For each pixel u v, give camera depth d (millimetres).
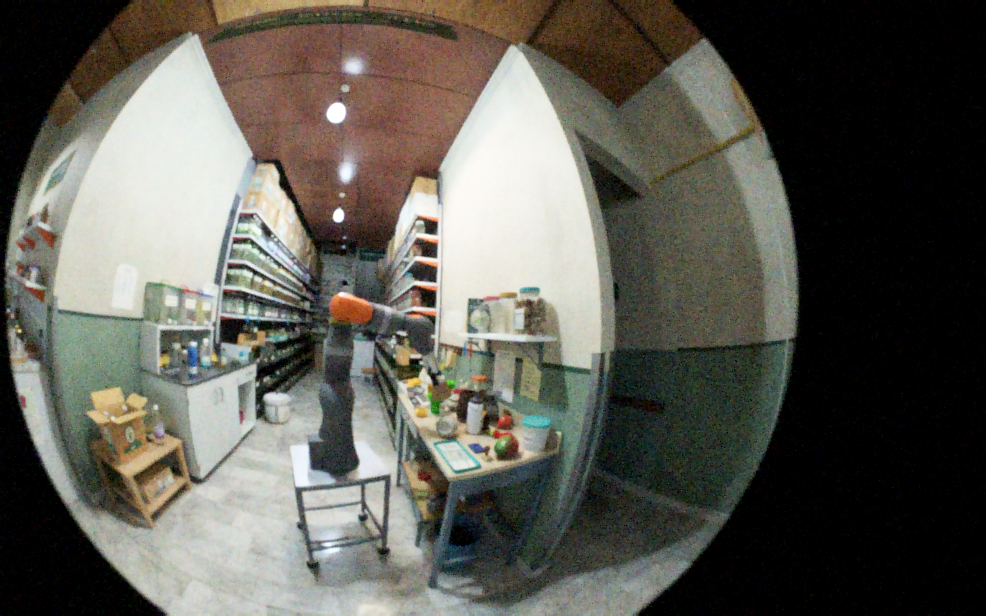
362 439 2402
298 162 2628
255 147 2216
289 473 1500
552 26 680
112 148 463
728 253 437
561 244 911
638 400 1096
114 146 473
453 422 967
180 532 425
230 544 557
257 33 814
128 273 880
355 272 8354
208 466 1077
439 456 787
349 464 888
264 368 3341
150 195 971
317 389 4236
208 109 1266
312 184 3174
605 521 664
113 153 489
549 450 731
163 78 577
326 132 2131
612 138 977
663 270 1034
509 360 1241
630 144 1076
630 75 717
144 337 1011
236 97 1411
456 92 1567
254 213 2437
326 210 4038
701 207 621
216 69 1004
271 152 2361
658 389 949
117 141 480
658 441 788
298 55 1140
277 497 1152
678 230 868
